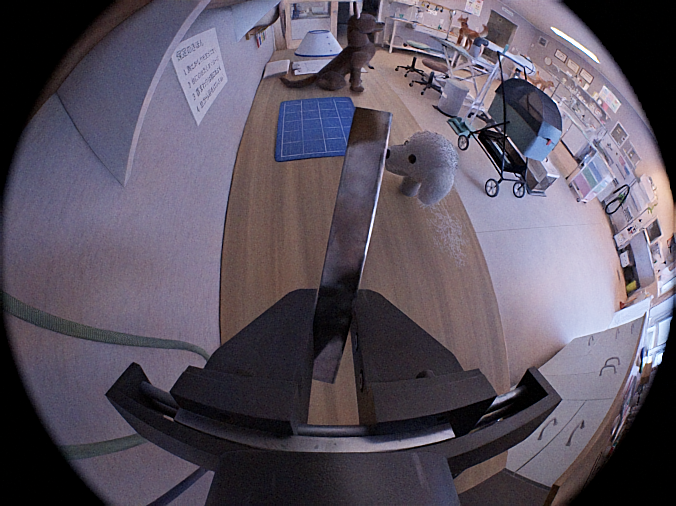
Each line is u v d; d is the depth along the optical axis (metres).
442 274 0.348
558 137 0.738
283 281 0.335
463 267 0.354
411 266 0.352
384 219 0.385
